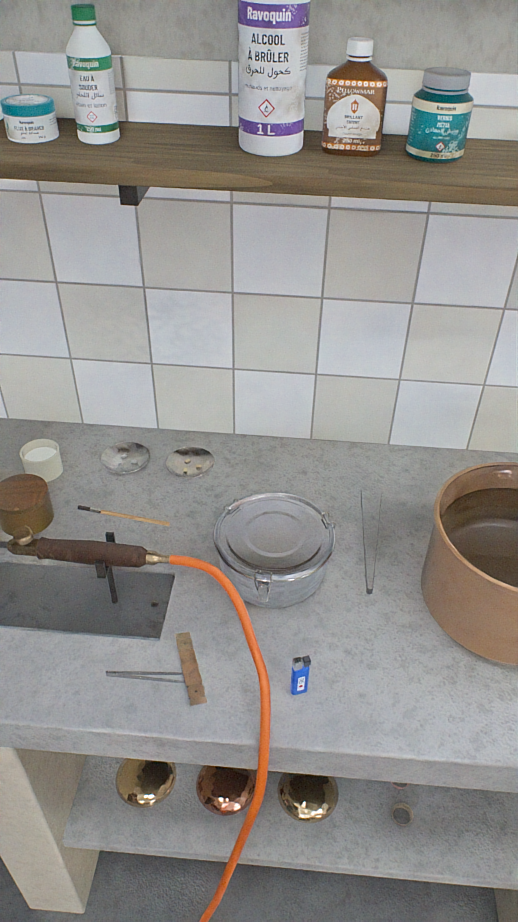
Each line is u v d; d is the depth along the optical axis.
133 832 1.292
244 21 0.803
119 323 1.217
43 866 1.313
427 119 0.851
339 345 1.211
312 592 1.031
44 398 1.336
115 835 1.287
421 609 1.042
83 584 1.055
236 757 0.899
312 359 1.234
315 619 1.023
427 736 0.888
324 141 0.889
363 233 1.080
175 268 1.142
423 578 1.032
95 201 1.081
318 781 1.342
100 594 1.041
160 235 1.108
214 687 0.934
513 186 0.825
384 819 1.322
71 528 1.152
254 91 0.840
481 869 1.259
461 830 1.310
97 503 1.199
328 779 1.354
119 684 0.933
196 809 1.327
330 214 1.065
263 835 1.294
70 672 0.945
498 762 0.865
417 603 1.051
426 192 0.831
